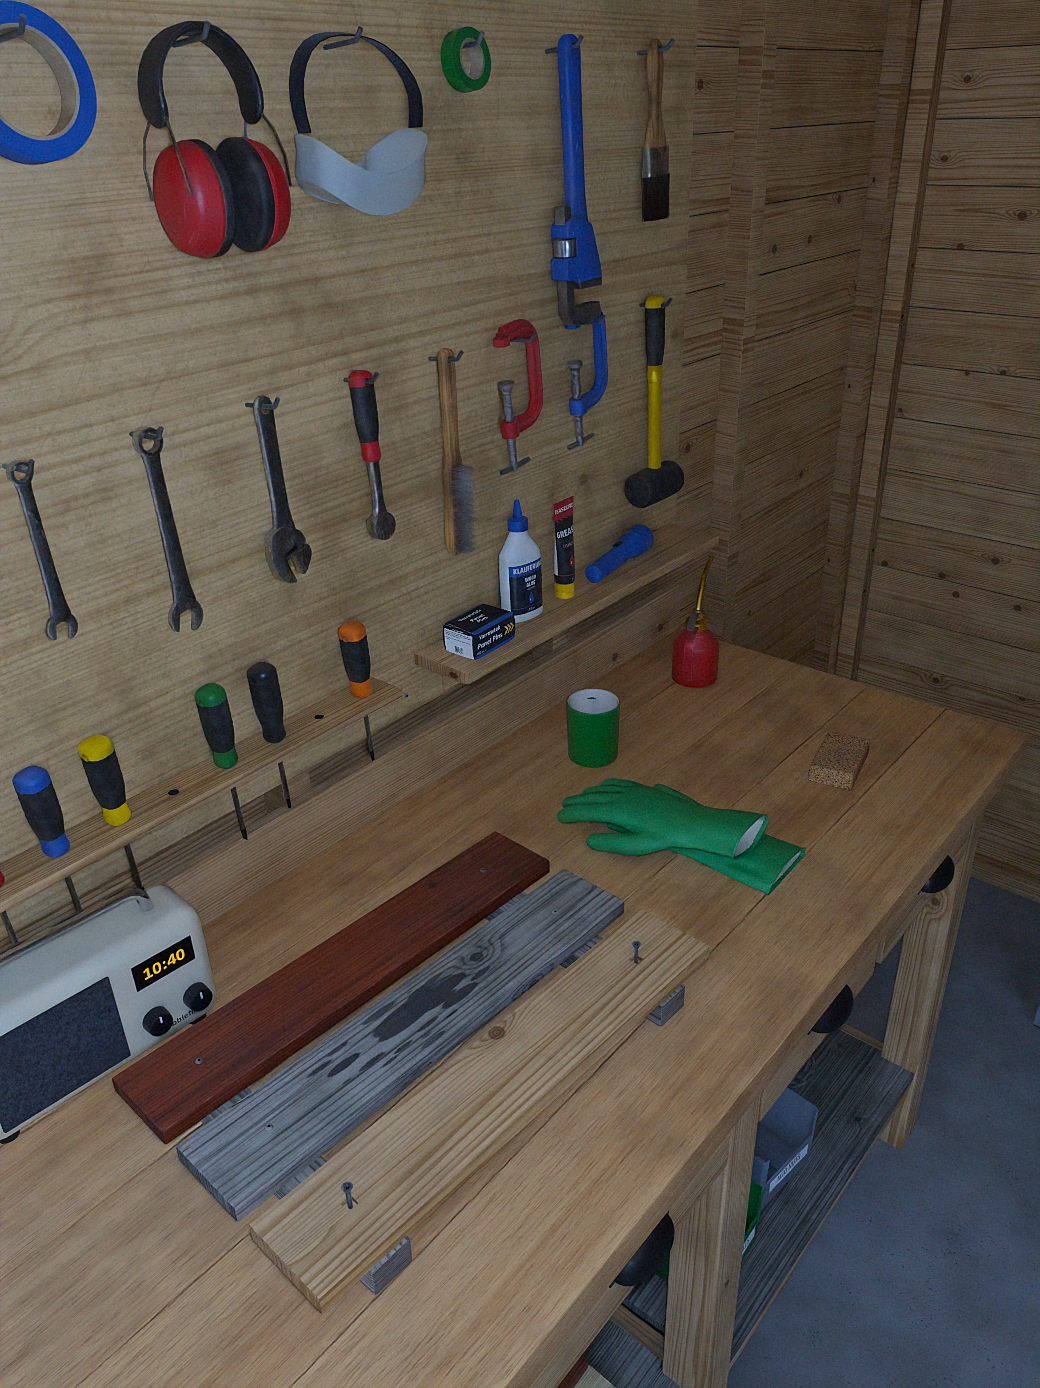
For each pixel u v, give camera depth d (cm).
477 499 148.2
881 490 254.5
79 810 113.8
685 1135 103.3
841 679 182.9
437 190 126.5
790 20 183.4
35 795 104.1
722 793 153.9
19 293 93.7
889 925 133.5
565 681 177.7
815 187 206.6
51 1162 102.6
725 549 213.7
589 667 182.1
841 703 175.7
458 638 144.8
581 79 139.6
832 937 127.0
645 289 163.8
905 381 242.4
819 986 120.1
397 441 133.4
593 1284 91.7
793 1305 179.6
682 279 170.5
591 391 156.2
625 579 167.9
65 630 106.4
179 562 109.9
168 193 96.5
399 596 141.9
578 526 168.6
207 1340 87.3
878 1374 169.6
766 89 176.0
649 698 178.9
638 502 172.4
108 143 95.7
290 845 139.1
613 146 148.3
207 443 112.6
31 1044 101.1
